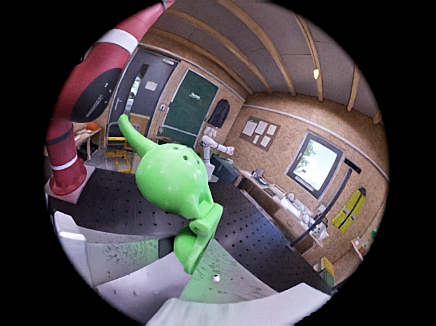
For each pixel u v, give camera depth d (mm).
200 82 1627
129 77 917
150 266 138
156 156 54
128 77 905
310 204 1079
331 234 634
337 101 637
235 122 2610
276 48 595
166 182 51
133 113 1378
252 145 2132
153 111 1600
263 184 1341
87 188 163
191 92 1662
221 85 1874
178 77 1376
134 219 228
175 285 126
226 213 479
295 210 1047
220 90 1942
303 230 690
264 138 1895
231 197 639
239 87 2088
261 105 2000
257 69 1266
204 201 80
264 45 635
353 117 448
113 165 1153
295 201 1221
